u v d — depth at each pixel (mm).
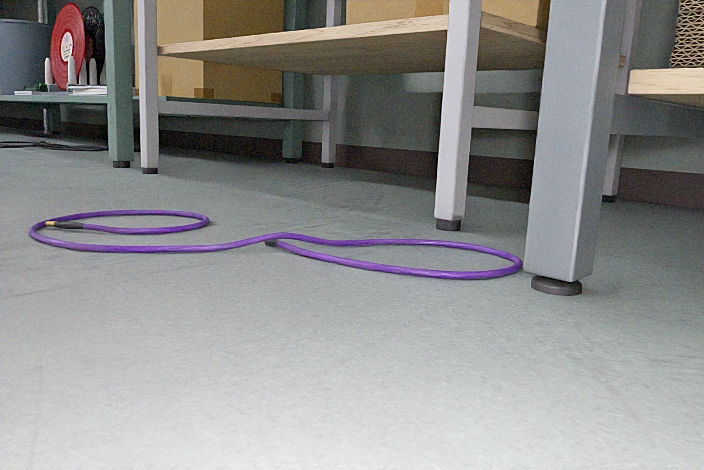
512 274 496
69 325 333
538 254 442
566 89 414
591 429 243
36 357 288
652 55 1035
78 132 2733
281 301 394
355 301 401
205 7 1387
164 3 1497
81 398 249
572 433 239
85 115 2668
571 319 384
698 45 426
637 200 1075
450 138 668
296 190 1012
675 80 420
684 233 745
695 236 727
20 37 2363
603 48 400
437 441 228
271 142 1776
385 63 1119
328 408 250
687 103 532
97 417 235
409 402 259
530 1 752
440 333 347
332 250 556
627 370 305
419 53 938
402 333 344
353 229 670
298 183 1124
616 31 411
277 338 328
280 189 1016
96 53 2080
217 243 564
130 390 259
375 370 291
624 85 1003
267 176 1232
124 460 207
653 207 1000
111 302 376
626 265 549
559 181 425
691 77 413
